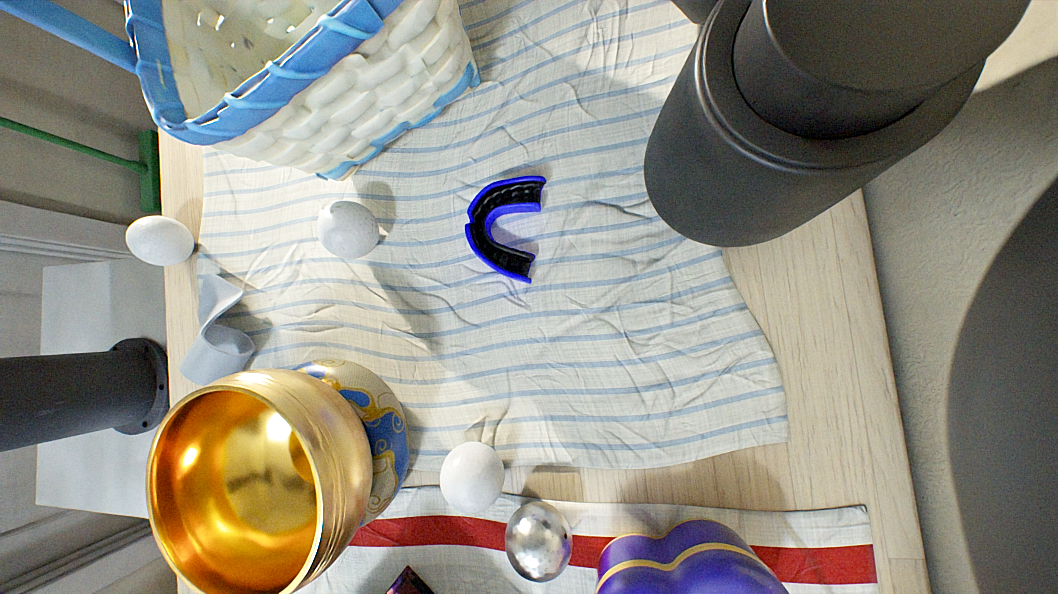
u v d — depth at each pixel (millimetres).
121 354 444
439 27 194
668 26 241
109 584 1022
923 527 204
